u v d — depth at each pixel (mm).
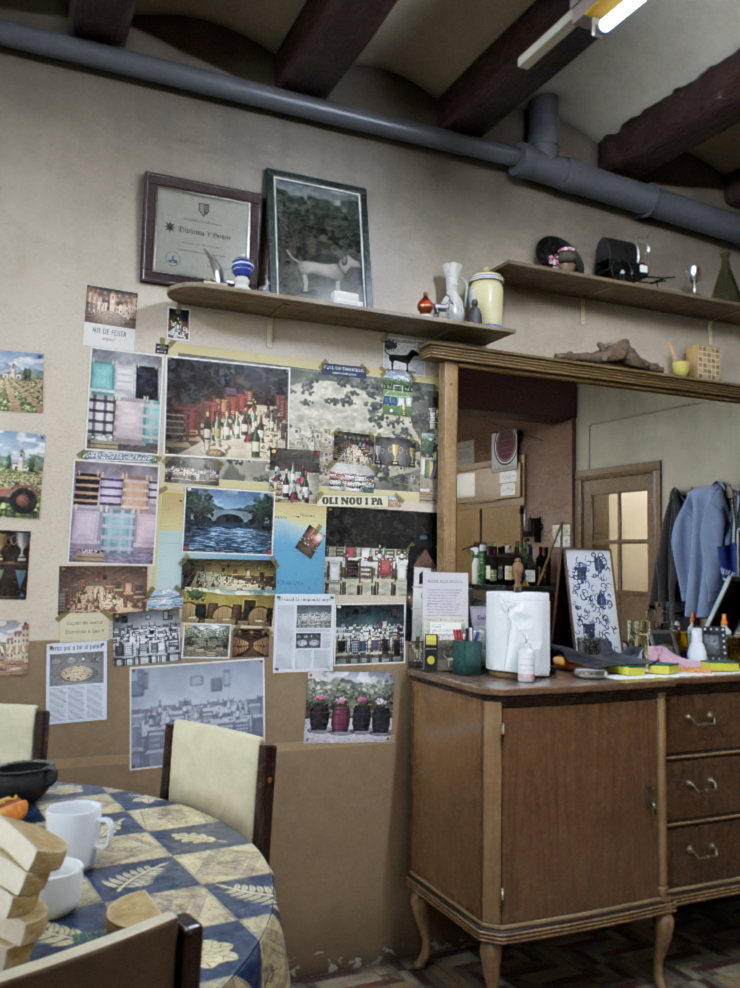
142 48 2655
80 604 2470
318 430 2807
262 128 2799
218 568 2639
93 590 2487
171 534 2589
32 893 1068
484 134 3090
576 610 3047
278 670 2697
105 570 2504
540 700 2472
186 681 2578
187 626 2577
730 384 3426
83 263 2539
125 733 2498
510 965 2770
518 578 2725
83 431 2507
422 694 2782
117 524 2527
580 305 3280
